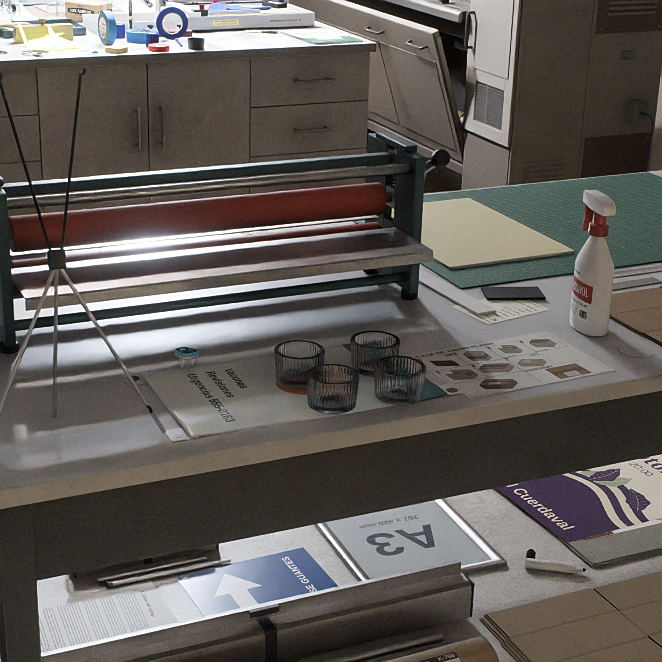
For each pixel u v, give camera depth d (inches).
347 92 205.33
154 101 192.93
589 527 118.84
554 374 84.06
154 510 74.64
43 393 79.26
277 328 90.25
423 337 89.44
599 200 87.98
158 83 192.24
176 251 89.64
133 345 86.70
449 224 113.10
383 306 94.84
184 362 84.28
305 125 204.30
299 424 76.24
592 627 103.93
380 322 91.85
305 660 99.78
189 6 217.72
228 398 79.29
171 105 194.22
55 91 186.42
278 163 91.79
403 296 96.29
